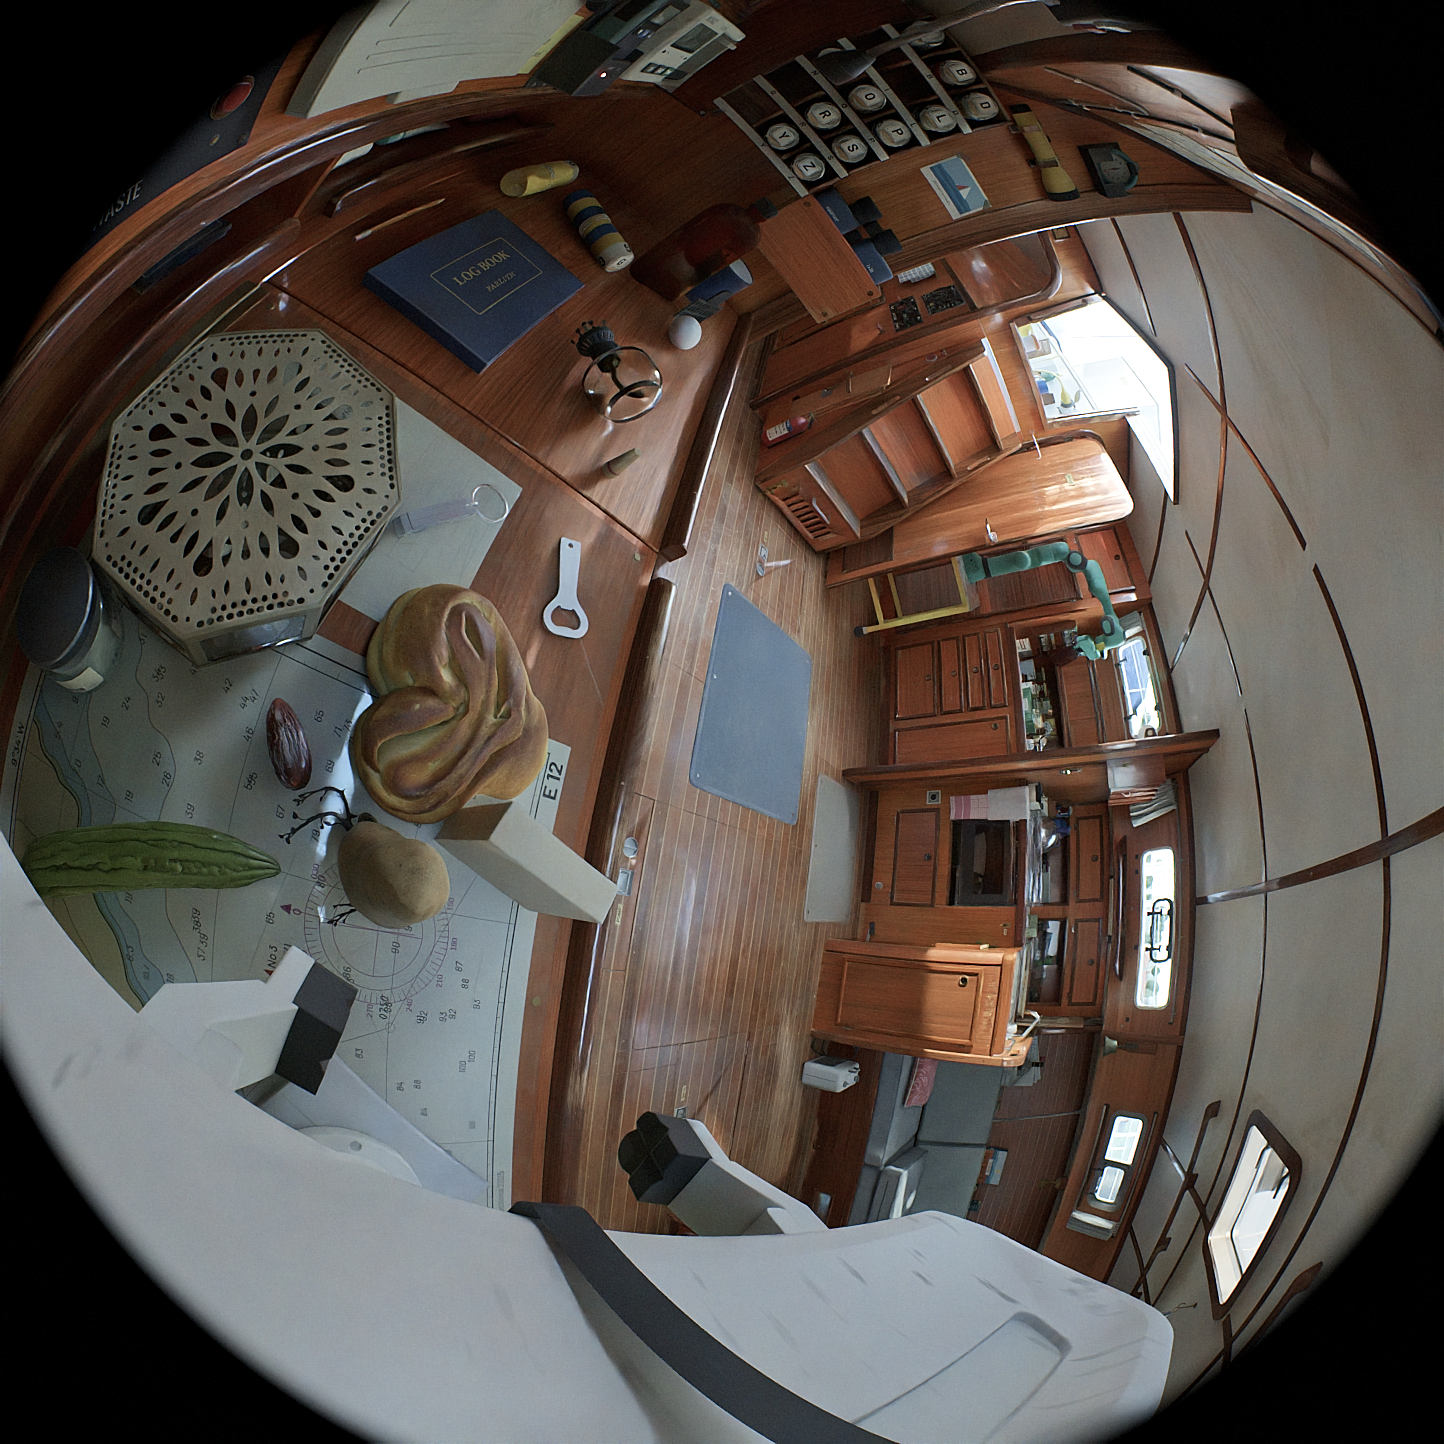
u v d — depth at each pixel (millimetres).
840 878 2479
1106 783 2216
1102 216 331
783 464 2170
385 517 215
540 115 302
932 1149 2050
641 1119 88
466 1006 276
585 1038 320
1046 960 2462
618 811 385
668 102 310
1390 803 328
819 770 2423
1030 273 1441
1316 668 644
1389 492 202
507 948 312
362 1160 160
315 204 145
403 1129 201
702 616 1850
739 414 2265
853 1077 1973
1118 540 2399
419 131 183
